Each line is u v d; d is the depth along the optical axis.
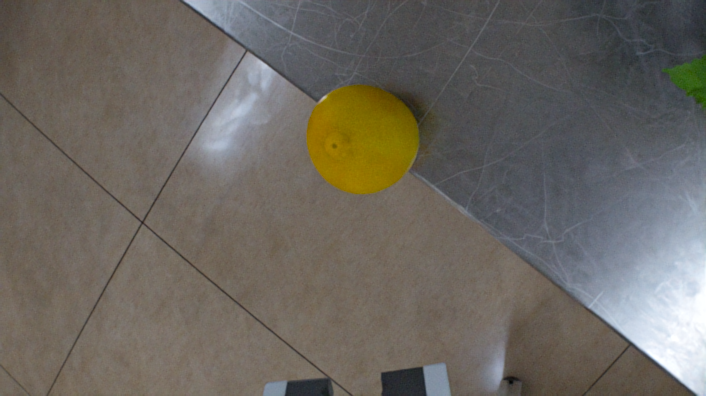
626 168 0.361
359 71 0.396
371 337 1.339
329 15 0.395
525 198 0.380
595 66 0.357
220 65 1.339
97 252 1.498
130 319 1.500
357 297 1.334
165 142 1.402
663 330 0.368
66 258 1.528
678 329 0.365
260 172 1.351
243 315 1.413
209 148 1.375
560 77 0.364
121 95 1.416
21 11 1.463
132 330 1.504
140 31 1.379
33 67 1.475
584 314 1.212
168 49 1.367
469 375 1.294
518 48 0.368
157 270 1.457
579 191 0.371
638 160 0.358
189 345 1.465
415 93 0.389
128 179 1.442
